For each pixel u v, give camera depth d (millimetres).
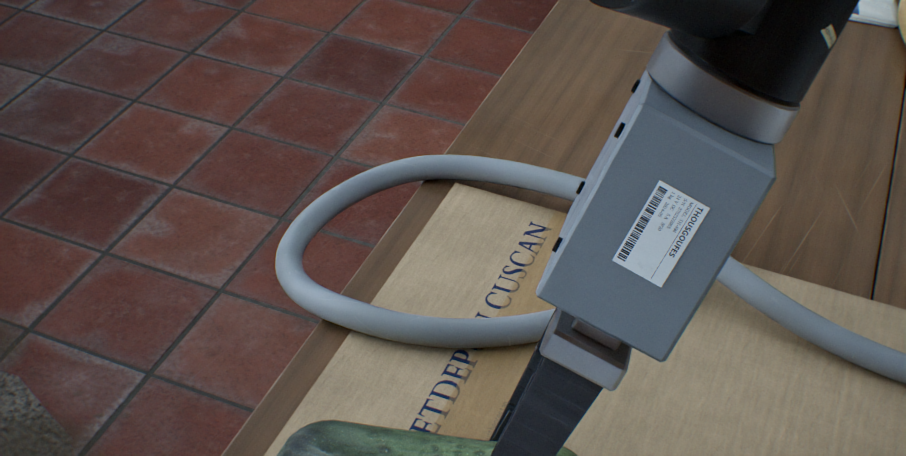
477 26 2620
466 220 772
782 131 469
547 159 842
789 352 698
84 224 1977
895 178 861
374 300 704
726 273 711
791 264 771
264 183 2107
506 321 675
